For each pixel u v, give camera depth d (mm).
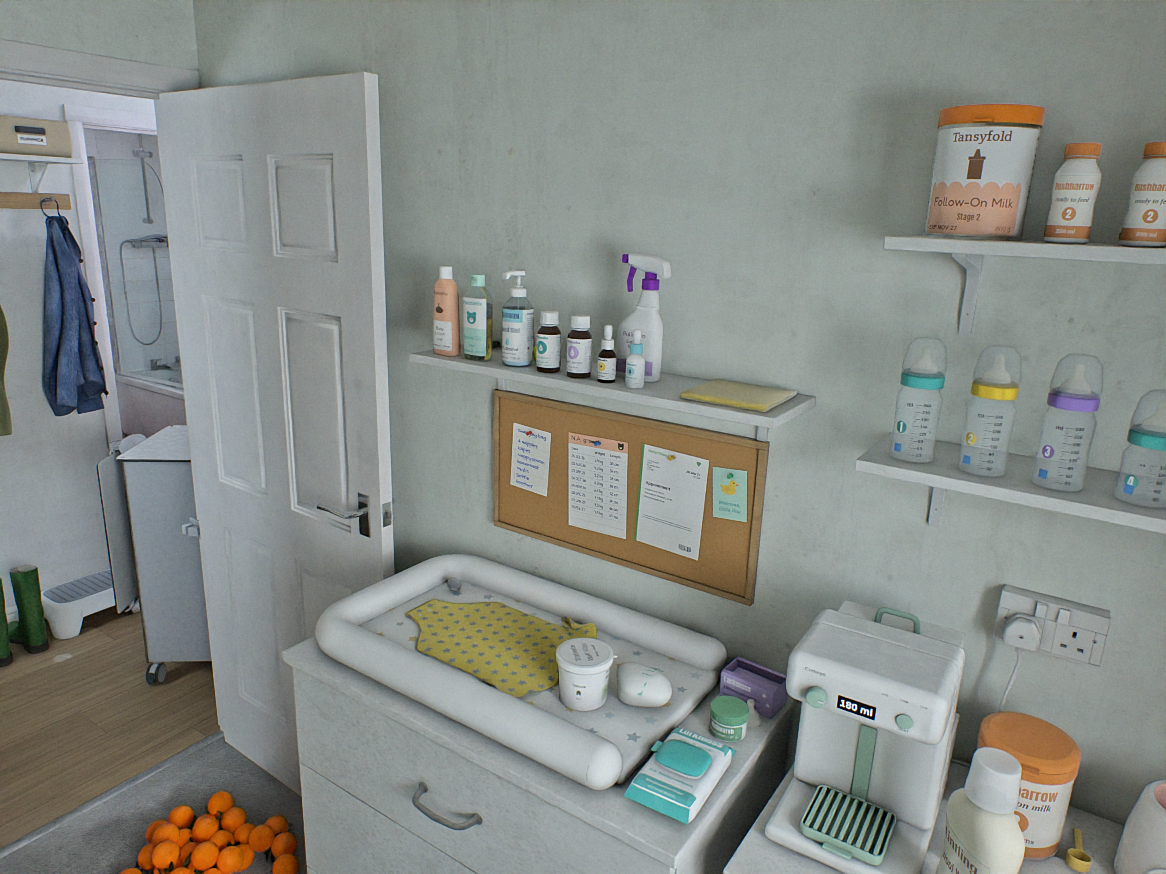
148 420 5374
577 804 1196
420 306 1890
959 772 1341
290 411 2051
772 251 1384
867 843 1115
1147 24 1042
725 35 1354
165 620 2880
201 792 2413
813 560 1458
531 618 1665
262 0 1983
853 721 1189
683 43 1398
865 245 1295
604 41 1483
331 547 2045
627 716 1359
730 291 1443
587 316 1452
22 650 3123
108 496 2806
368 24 1802
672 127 1442
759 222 1387
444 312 1621
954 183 1060
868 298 1310
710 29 1366
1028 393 1206
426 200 1811
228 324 2130
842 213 1306
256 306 2031
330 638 1516
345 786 1563
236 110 1918
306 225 1851
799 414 1332
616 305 1584
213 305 2166
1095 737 1251
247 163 1934
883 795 1188
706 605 1609
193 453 2432
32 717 2728
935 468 1144
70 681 2936
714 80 1381
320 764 1598
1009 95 1143
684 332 1512
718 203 1422
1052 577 1239
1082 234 992
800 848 1144
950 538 1314
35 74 1873
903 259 1267
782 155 1341
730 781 1256
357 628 1523
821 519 1434
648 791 1183
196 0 2128
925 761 1142
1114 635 1208
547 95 1576
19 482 3211
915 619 1224
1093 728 1250
